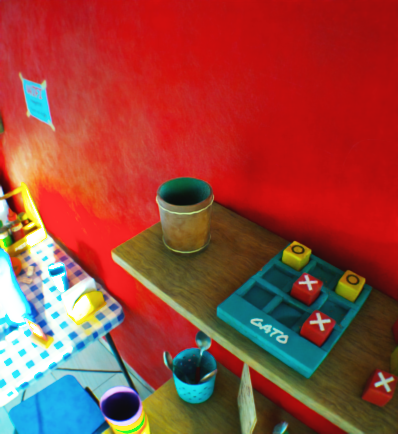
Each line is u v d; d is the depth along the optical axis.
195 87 0.522
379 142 0.361
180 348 1.078
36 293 1.266
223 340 0.402
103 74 0.677
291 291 0.422
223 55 0.455
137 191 0.797
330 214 0.459
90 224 1.117
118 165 0.805
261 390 0.838
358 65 0.334
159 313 1.054
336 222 0.458
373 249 0.432
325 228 0.476
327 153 0.419
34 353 1.056
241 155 0.525
